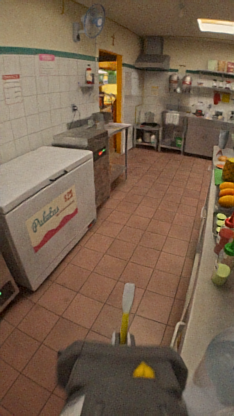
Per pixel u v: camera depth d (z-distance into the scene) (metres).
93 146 2.171
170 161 4.302
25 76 1.772
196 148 4.445
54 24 1.832
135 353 0.166
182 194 3.105
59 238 1.799
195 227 2.431
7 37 1.411
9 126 1.794
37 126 2.143
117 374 0.136
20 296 1.564
